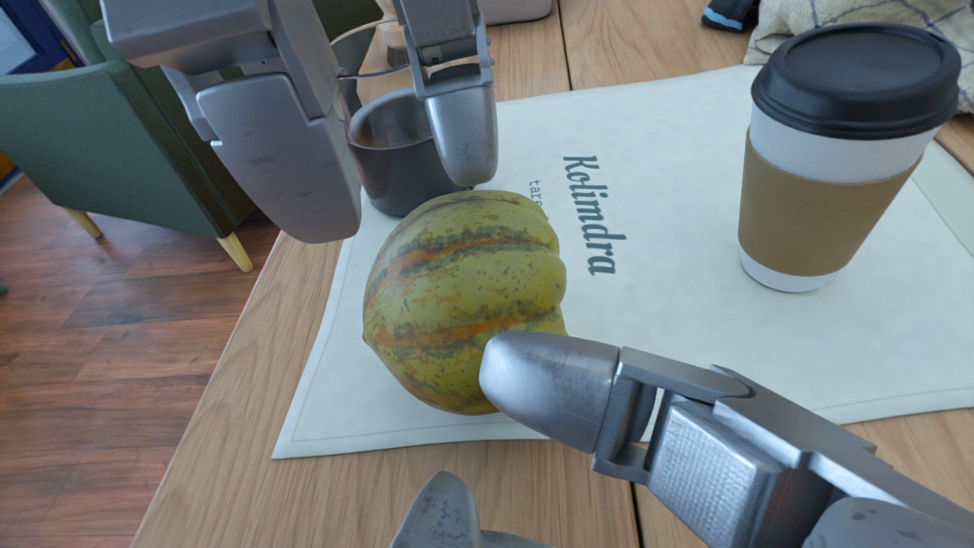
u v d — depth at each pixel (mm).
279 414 251
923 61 180
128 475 1143
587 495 201
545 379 116
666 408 112
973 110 306
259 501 221
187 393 1277
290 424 244
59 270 1732
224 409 258
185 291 1550
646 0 531
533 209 206
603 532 191
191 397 1266
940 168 293
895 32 195
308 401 251
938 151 303
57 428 1266
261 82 94
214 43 85
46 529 1084
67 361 1423
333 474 225
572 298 271
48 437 1252
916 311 232
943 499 78
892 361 218
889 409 204
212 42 85
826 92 177
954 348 217
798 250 224
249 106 97
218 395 265
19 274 1754
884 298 240
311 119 102
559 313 186
